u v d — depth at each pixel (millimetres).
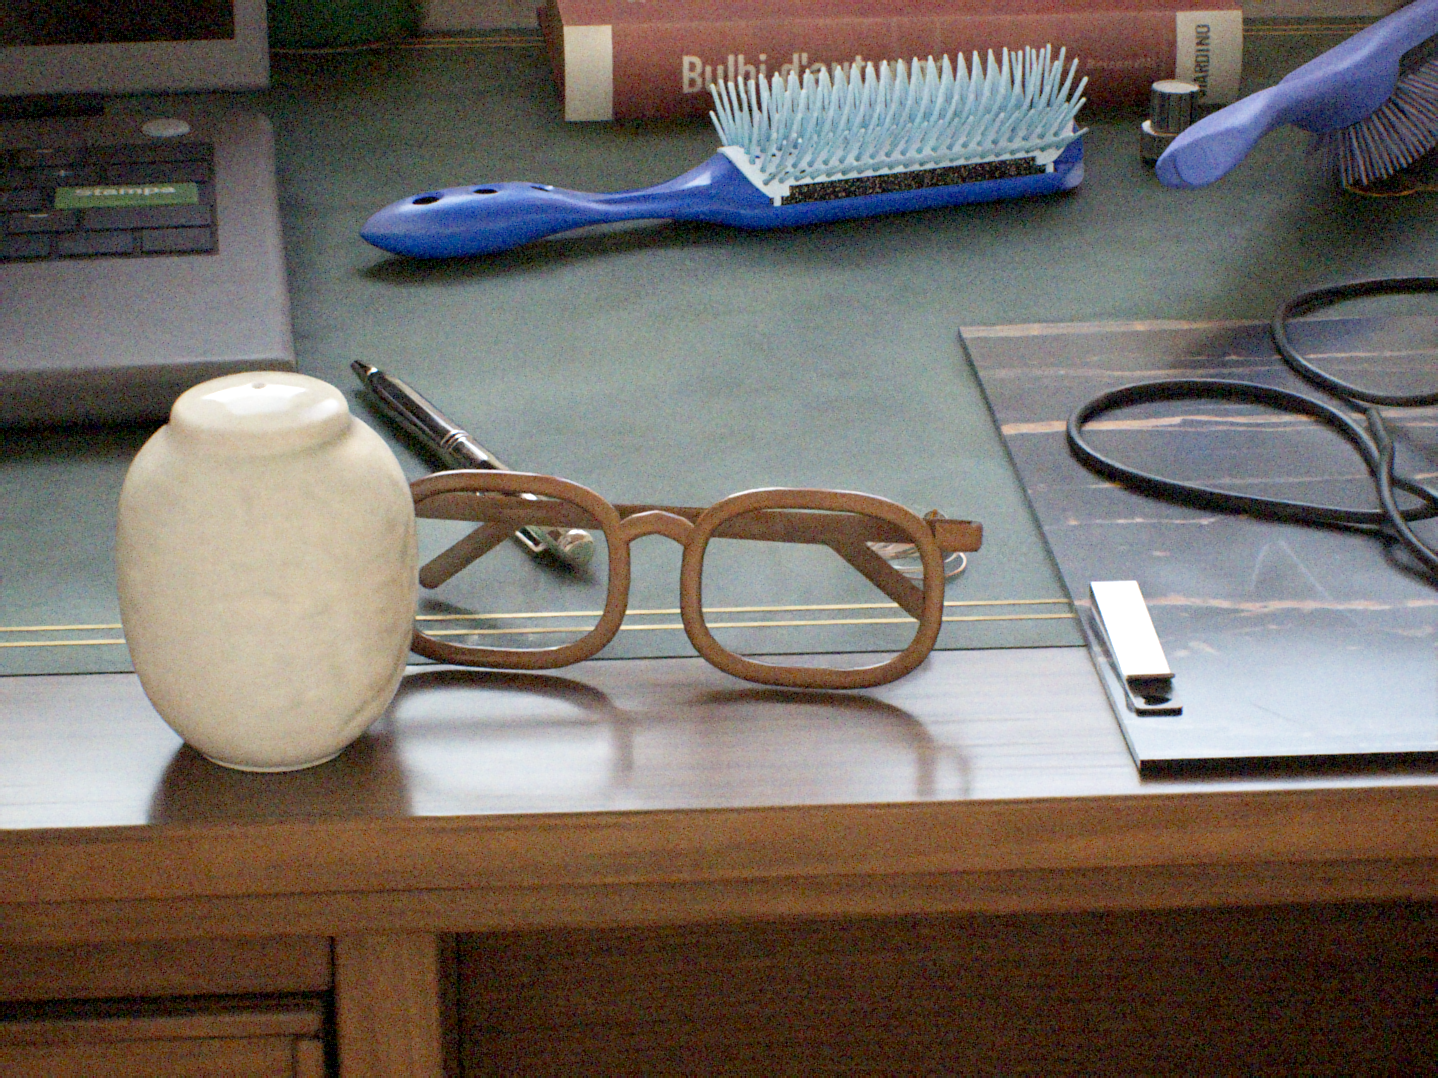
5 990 705
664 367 899
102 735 702
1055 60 1113
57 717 709
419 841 671
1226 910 1418
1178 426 855
